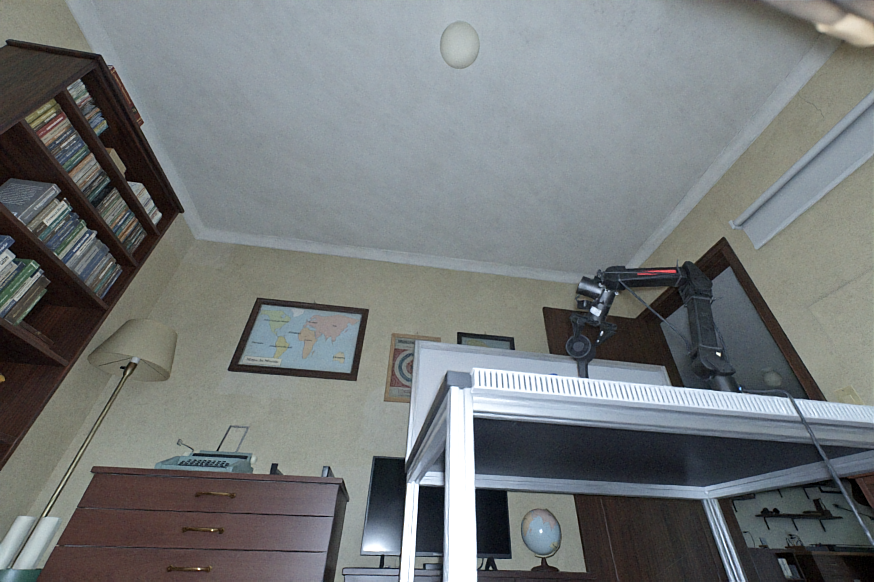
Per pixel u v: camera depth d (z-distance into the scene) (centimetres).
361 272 295.5
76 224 151.1
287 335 251.3
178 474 144.4
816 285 173.6
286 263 288.9
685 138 221.5
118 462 194.1
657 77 194.3
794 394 512.6
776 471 139.8
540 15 173.3
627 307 316.8
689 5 169.3
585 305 125.2
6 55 139.4
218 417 214.8
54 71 138.2
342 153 233.7
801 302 179.3
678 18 173.3
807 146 184.7
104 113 163.4
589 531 192.2
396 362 252.7
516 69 192.4
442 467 145.1
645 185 249.2
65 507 179.8
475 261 313.5
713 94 200.8
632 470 143.5
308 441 214.9
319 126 219.5
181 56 190.2
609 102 205.2
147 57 190.8
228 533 136.9
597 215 271.2
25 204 132.7
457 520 64.1
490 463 137.9
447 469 71.4
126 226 178.4
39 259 139.4
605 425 83.2
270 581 130.8
